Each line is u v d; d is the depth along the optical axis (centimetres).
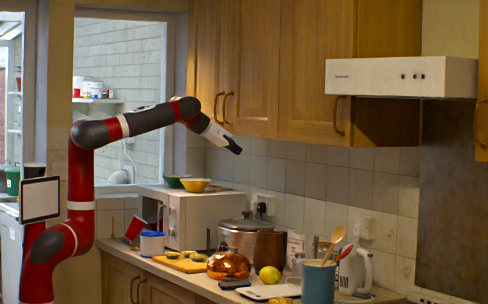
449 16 280.8
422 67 231.1
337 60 264.5
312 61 296.5
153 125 306.0
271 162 379.2
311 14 296.3
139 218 401.3
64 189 395.0
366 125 282.4
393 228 308.6
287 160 368.2
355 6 276.3
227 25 347.2
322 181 346.3
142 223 394.8
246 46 334.7
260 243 329.2
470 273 274.1
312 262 290.0
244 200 386.9
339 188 336.5
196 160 431.3
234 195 383.9
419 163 295.9
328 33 288.0
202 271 335.4
